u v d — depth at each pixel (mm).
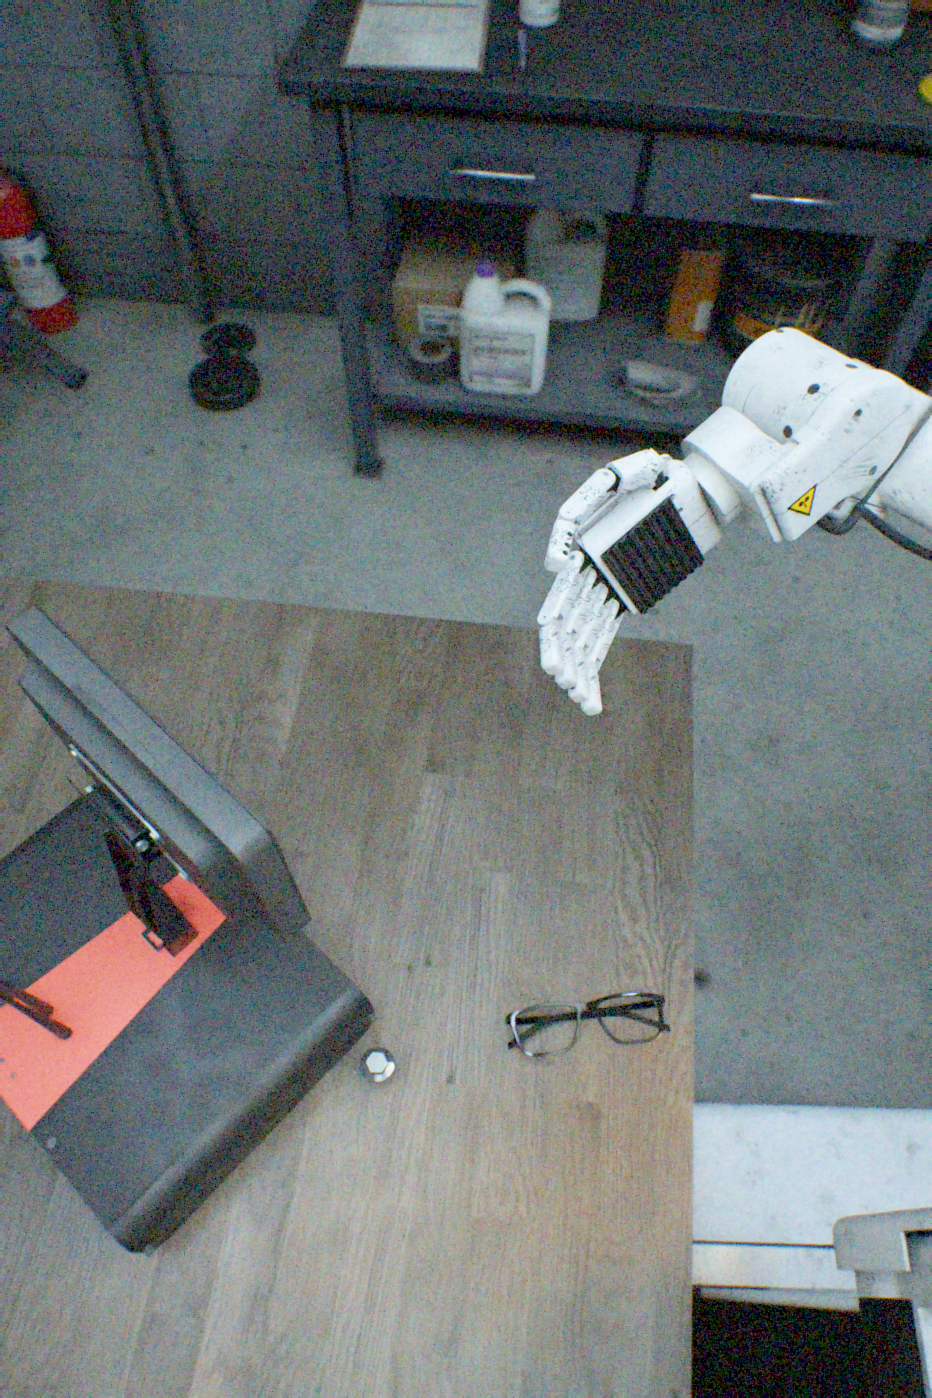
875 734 1849
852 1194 1084
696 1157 1106
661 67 1458
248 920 645
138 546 2104
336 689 1005
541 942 860
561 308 2182
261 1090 720
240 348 2447
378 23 1529
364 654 1030
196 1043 736
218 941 780
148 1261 724
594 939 862
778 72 1453
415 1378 684
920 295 1641
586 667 617
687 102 1399
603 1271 721
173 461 2246
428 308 2064
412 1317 705
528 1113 783
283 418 2325
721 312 2236
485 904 879
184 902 796
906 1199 1081
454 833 918
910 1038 1541
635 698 1000
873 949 1621
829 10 1576
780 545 2109
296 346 2472
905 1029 1549
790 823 1748
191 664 1022
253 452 2262
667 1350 694
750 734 1849
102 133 2179
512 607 2014
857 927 1642
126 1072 724
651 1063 804
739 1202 1080
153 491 2194
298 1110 784
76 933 782
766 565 2077
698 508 603
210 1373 685
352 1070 801
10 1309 705
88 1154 693
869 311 2304
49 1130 701
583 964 850
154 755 558
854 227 1554
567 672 587
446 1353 693
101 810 629
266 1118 734
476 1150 768
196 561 2081
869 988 1585
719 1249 944
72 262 2497
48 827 835
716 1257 940
